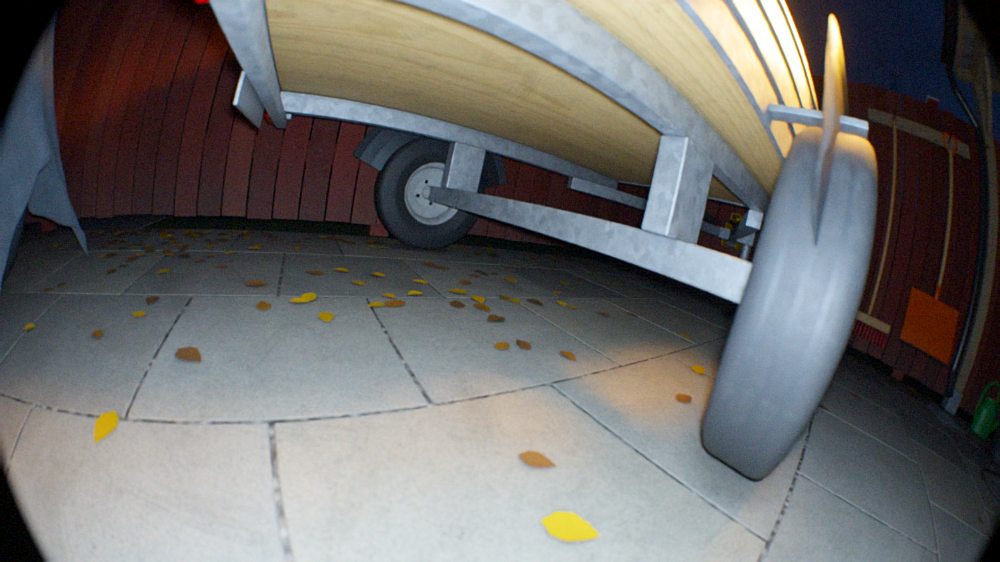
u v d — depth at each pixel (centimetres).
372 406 36.9
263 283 62.4
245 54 22.5
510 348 62.5
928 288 81.6
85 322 22.5
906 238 94.0
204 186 90.6
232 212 101.9
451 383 46.5
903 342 91.0
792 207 20.5
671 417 47.9
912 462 29.5
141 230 73.8
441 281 96.3
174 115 70.6
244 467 21.5
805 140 21.9
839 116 23.5
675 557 22.4
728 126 44.6
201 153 85.1
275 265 76.4
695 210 50.1
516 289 105.6
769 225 22.2
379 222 142.1
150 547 8.5
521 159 120.2
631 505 29.2
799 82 45.8
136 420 17.9
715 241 206.4
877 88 89.0
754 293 22.6
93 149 45.6
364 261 99.5
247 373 34.1
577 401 48.6
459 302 81.0
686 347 84.6
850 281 16.1
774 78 33.0
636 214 244.4
